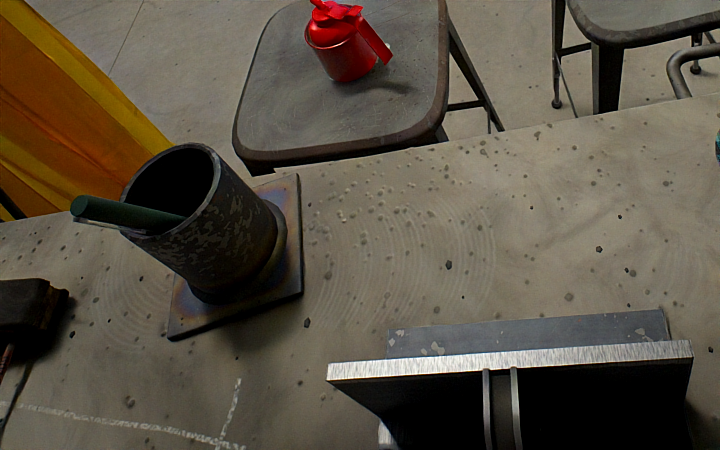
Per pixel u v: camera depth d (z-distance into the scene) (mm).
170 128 1708
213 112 1718
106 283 386
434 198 381
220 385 327
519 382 230
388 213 380
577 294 323
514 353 237
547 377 243
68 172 1670
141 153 1664
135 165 1637
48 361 357
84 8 2236
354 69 855
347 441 296
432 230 366
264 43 970
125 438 318
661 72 1495
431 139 813
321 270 362
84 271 396
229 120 1683
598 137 387
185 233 307
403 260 356
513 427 215
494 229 358
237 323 350
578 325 306
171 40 1992
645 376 243
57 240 418
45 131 1807
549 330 307
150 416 324
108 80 1914
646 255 329
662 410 274
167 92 1817
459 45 1092
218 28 1986
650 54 1541
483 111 1523
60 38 2132
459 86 1598
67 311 378
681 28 823
